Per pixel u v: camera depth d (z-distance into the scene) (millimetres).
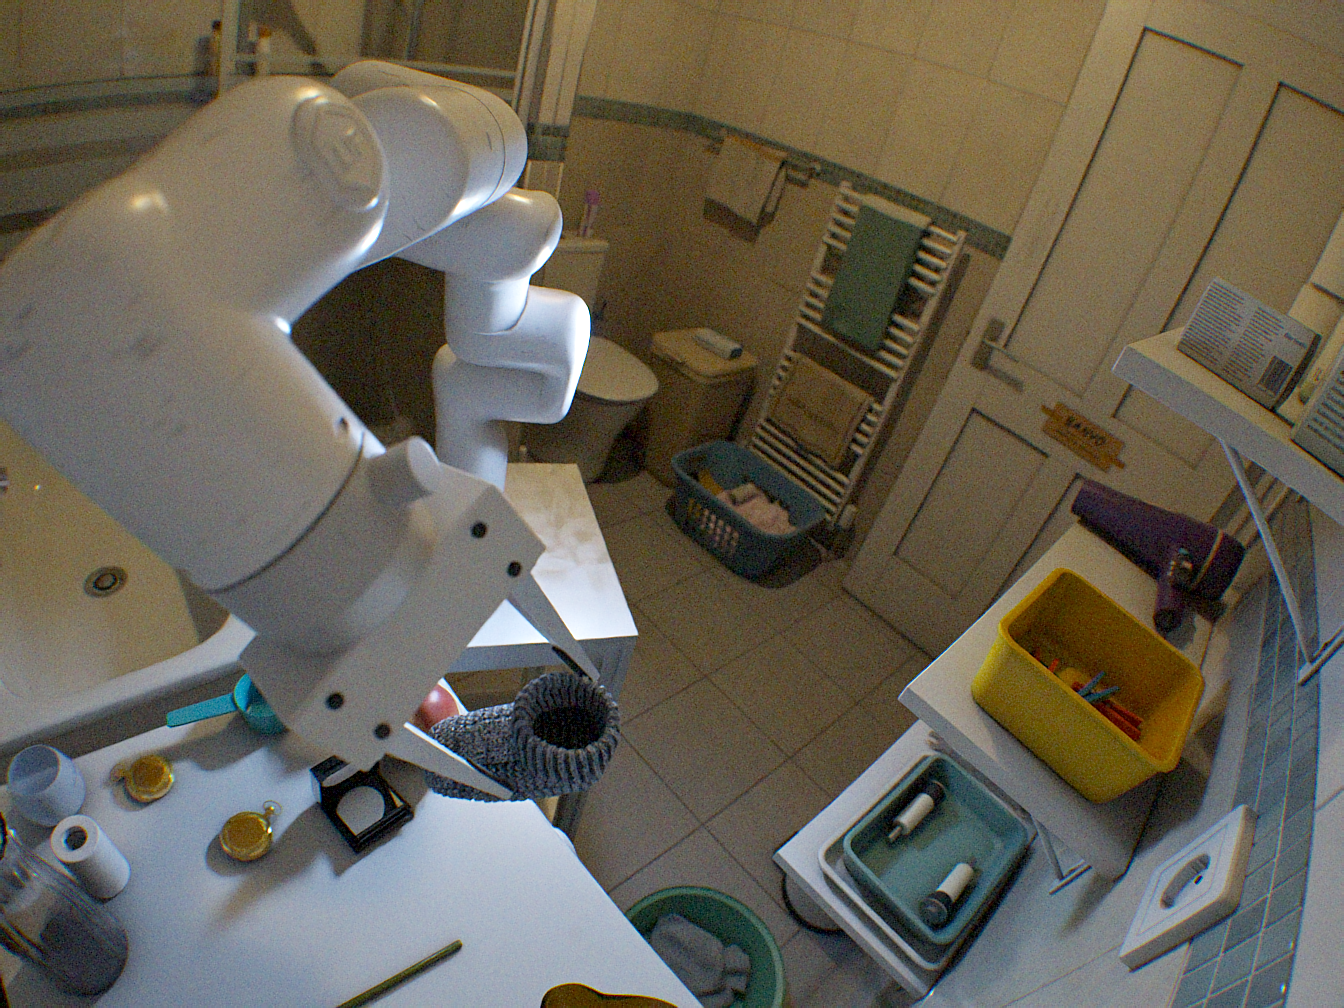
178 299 138
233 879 479
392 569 204
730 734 1764
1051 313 1622
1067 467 1698
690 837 1497
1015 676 467
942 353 2010
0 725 489
